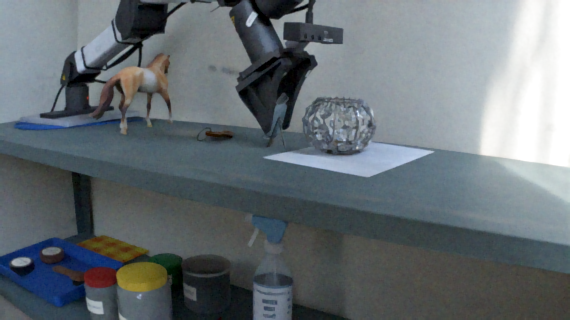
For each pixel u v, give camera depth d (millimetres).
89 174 661
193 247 1156
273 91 694
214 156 675
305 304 1007
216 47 1008
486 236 379
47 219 1269
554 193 495
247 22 709
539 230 375
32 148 747
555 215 414
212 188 535
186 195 559
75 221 1362
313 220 472
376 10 804
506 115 716
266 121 722
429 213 429
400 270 873
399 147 769
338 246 937
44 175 1245
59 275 1059
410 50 787
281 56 679
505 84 707
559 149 673
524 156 710
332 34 684
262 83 709
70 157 682
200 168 600
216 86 1027
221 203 532
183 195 562
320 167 612
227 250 1097
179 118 1102
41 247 1175
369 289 916
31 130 934
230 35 983
